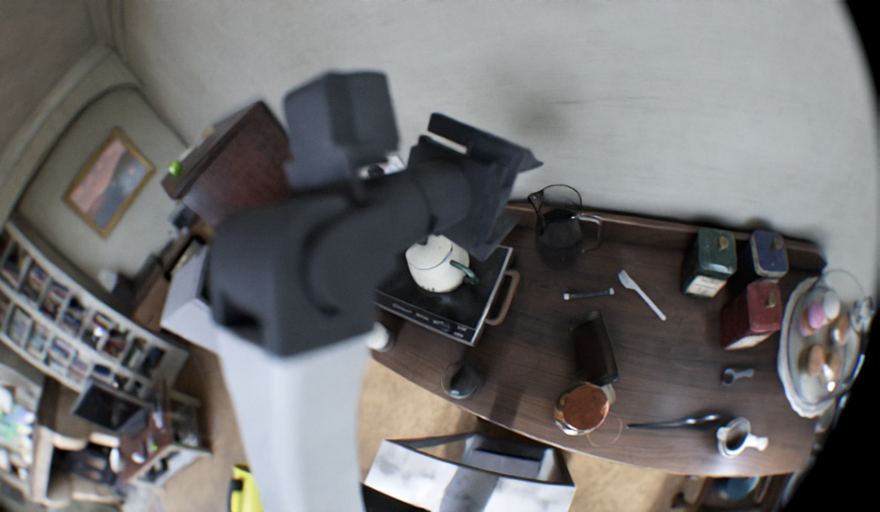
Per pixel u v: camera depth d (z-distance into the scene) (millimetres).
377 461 426
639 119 338
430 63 499
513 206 649
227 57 814
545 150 514
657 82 275
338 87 145
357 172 142
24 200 1138
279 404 86
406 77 557
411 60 514
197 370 2123
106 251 1915
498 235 263
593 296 479
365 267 119
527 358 472
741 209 269
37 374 879
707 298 308
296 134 152
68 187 1537
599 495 514
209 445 1454
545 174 562
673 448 188
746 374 158
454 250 569
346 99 150
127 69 1560
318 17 522
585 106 390
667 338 331
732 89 182
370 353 647
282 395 86
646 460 208
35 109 909
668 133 315
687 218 386
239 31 671
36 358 941
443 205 198
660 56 244
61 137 1428
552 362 441
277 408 86
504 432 950
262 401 90
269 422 87
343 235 109
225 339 110
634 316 401
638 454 226
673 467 162
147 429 1241
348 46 558
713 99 218
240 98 1016
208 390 1885
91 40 1111
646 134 347
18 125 780
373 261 124
